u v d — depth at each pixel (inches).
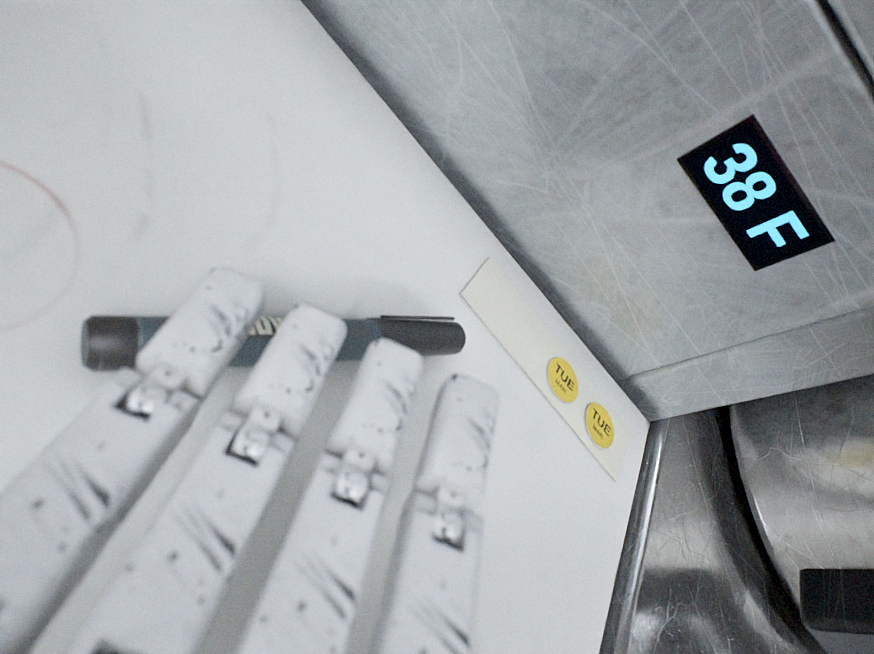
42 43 6.73
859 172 7.97
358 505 3.82
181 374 3.94
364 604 6.80
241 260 7.41
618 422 11.71
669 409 12.49
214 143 7.80
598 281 11.24
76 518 2.92
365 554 3.44
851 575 11.51
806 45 7.37
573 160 9.89
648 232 10.07
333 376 7.68
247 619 5.91
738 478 14.43
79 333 5.87
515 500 9.05
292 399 4.05
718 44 7.81
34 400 5.41
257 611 3.00
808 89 7.65
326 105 9.54
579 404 11.05
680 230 9.76
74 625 5.00
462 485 4.12
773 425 13.11
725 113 8.31
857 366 9.79
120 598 2.74
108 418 3.40
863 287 8.92
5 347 5.41
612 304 11.43
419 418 8.38
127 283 6.36
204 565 3.00
